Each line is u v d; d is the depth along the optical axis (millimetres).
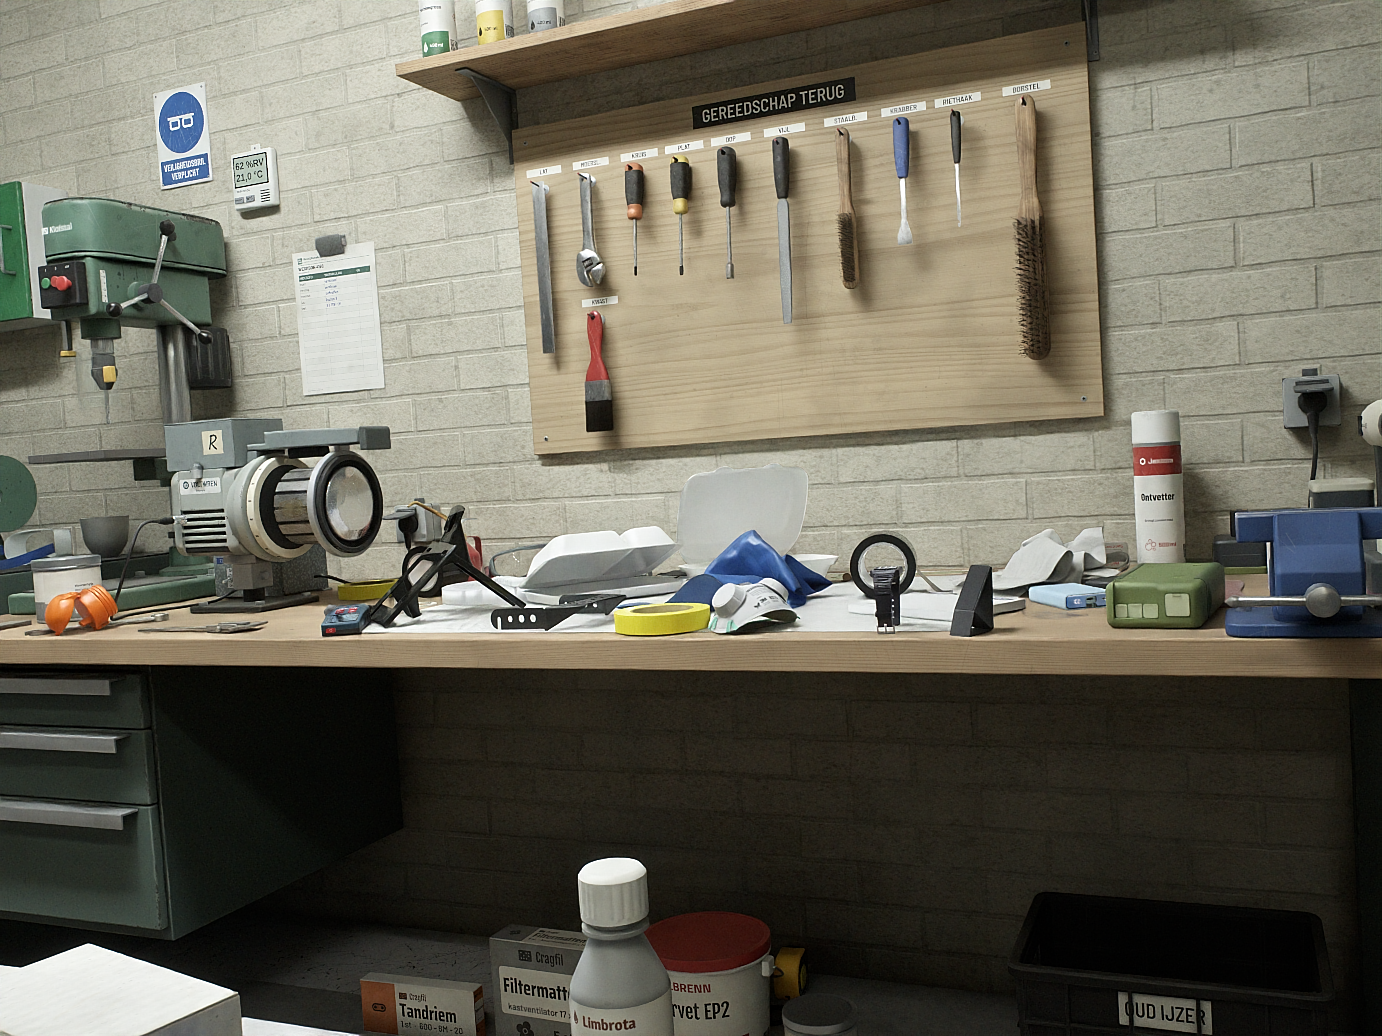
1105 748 2035
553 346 2334
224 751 2080
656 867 2380
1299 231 1870
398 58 2482
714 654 1479
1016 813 2100
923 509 2127
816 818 2243
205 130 2685
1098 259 1986
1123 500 1997
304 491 2078
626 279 2296
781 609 1500
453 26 2276
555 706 2444
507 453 2446
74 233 2325
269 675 2183
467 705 2526
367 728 2422
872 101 2092
